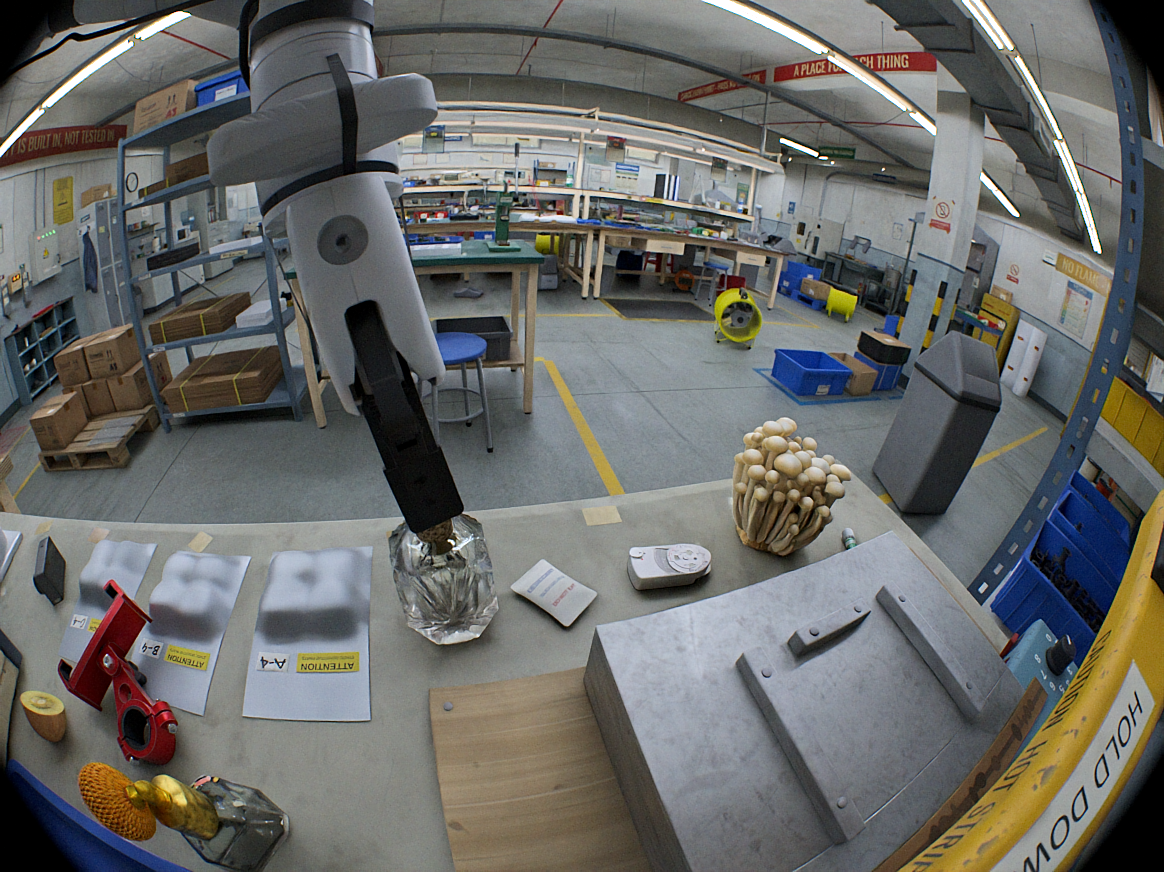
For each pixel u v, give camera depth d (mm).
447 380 2293
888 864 70
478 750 190
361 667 231
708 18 2913
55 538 196
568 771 184
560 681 237
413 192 3663
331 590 260
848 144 6445
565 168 8467
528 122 3240
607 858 137
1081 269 2449
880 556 249
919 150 4761
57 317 1872
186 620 202
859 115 4484
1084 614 298
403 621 272
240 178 103
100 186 1937
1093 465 783
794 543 322
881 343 2630
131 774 81
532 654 264
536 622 288
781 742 141
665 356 2891
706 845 103
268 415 1815
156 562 246
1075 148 1279
